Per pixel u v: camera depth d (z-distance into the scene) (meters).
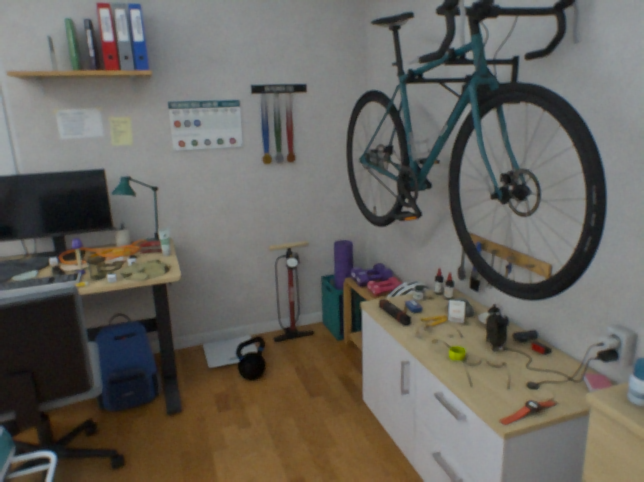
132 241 2.844
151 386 2.539
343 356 2.937
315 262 3.276
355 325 3.312
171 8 2.628
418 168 2.240
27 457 0.912
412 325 2.014
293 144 3.032
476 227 2.205
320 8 2.893
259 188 3.025
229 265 3.077
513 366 1.697
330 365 2.843
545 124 1.763
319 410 2.441
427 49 2.409
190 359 2.955
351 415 2.397
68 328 1.708
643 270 1.476
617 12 1.461
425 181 2.185
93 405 2.540
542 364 1.705
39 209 2.460
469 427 1.540
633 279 1.510
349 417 2.382
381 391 2.156
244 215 3.033
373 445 2.190
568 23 1.625
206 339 3.134
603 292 1.616
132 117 2.689
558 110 1.392
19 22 2.420
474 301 2.228
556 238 1.776
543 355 1.763
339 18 2.944
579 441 1.497
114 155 2.703
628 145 1.474
